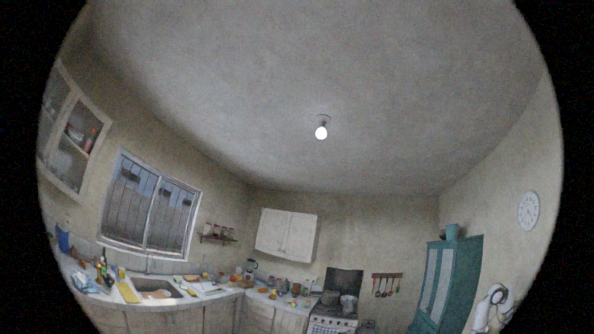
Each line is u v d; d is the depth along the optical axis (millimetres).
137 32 385
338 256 1996
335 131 1058
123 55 486
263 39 552
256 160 1740
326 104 854
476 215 875
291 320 1263
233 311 1329
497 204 584
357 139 1090
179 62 649
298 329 1179
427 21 314
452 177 1300
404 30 391
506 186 496
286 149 1400
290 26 490
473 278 535
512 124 400
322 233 2230
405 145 1027
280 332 1190
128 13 240
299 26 486
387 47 483
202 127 1277
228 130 1263
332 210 2350
